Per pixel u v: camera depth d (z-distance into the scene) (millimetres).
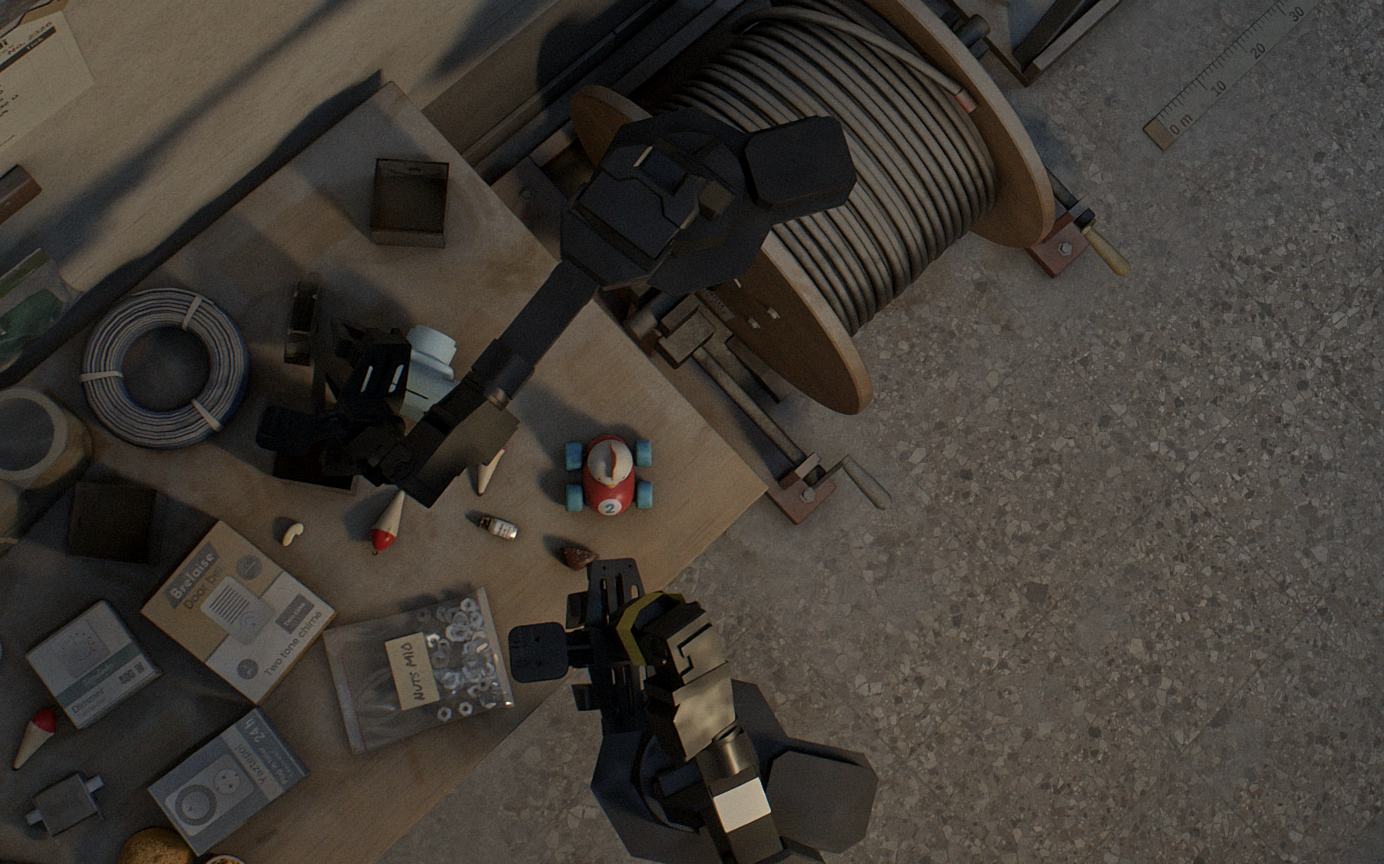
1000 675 3084
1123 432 3249
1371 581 3323
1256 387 3343
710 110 2712
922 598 3076
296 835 2032
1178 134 3410
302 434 1773
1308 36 3540
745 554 3005
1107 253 3010
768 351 2972
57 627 2004
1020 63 3314
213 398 2077
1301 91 3508
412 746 2094
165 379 2103
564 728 2855
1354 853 3194
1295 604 3270
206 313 2094
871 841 2957
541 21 2670
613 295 3008
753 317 2884
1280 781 3186
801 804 2162
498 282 2248
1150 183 3373
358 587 2116
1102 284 3301
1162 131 3399
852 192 2710
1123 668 3150
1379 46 3581
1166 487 3249
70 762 1975
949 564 3103
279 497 2112
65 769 1971
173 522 2069
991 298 3233
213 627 2009
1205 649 3202
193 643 1998
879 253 2773
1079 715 3109
